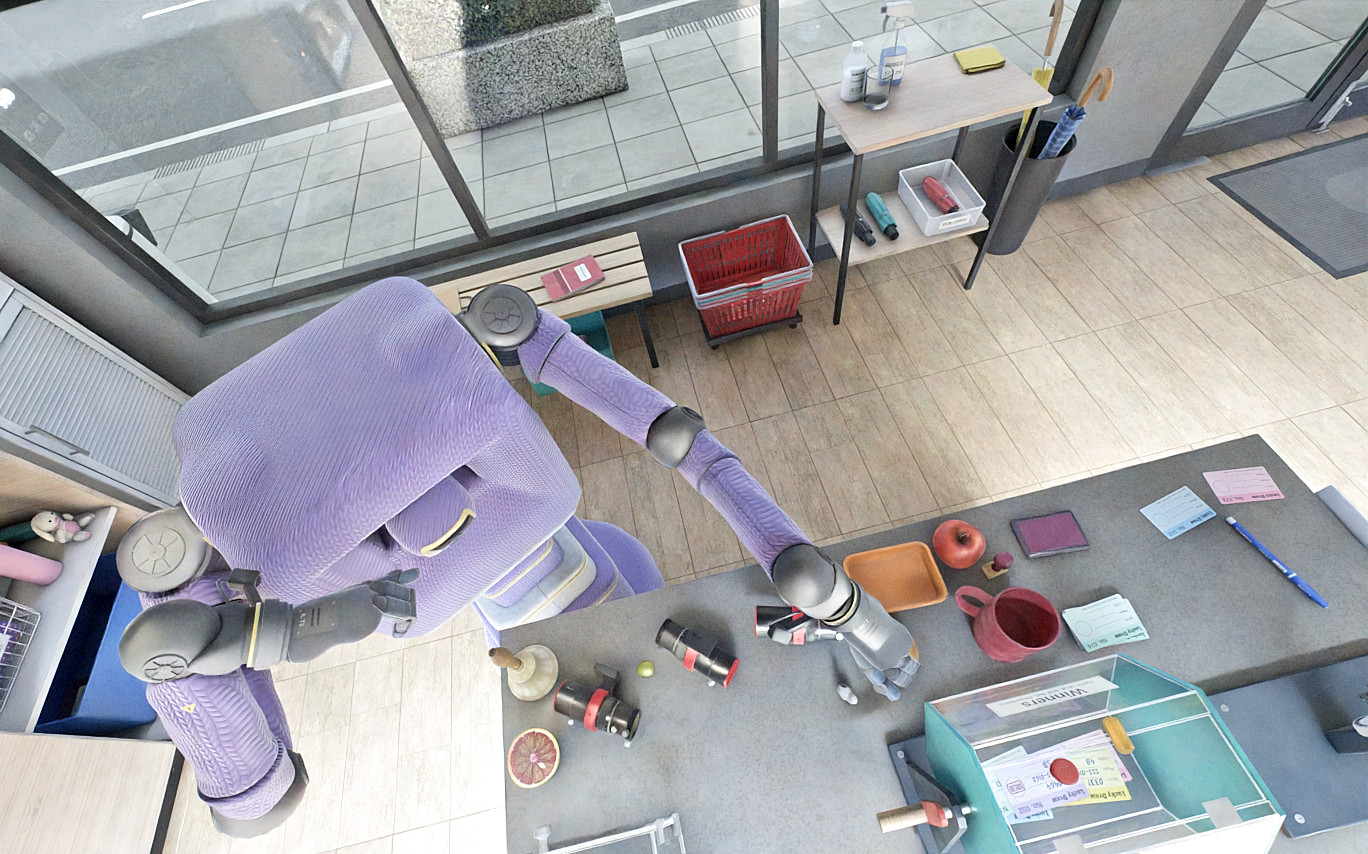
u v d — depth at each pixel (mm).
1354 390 1848
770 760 781
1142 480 907
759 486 747
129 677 1698
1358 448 1750
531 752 796
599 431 2211
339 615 571
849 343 2255
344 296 2175
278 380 761
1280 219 2252
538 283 2077
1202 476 896
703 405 2203
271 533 657
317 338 792
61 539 1632
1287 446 1786
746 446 2078
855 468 1967
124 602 1737
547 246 2161
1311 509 847
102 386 1949
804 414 2113
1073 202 2477
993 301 2258
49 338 1826
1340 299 2031
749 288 2052
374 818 1618
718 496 754
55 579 1611
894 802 736
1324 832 661
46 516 1605
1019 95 1673
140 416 2059
